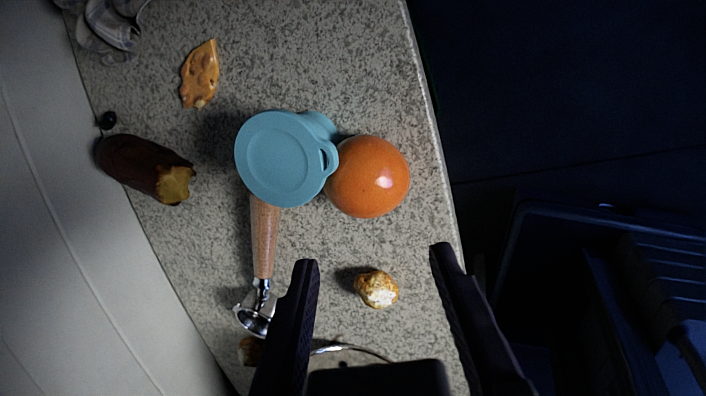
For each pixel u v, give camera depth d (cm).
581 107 102.2
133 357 47.9
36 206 38.4
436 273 16.7
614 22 88.9
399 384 6.9
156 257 56.0
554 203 101.5
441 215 36.3
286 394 10.7
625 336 64.3
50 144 41.1
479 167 120.7
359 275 40.1
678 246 82.6
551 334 105.5
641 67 91.0
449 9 103.5
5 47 34.9
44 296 37.4
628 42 89.7
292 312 14.7
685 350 53.1
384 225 38.8
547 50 99.1
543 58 100.5
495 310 115.4
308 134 28.3
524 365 148.4
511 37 101.1
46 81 40.8
